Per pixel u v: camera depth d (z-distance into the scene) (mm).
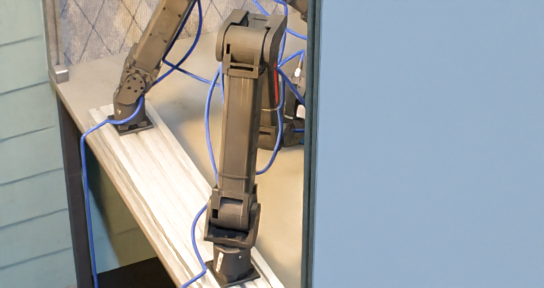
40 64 2674
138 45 2308
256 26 1992
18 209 2843
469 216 1618
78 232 2855
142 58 2305
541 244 1719
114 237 3022
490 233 1656
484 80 1502
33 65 2667
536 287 1766
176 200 2219
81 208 2824
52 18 2558
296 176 2351
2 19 2574
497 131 1559
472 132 1539
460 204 1598
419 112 1480
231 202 1993
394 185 1525
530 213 1672
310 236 1524
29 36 2624
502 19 1463
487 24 1456
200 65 2669
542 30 1502
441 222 1600
